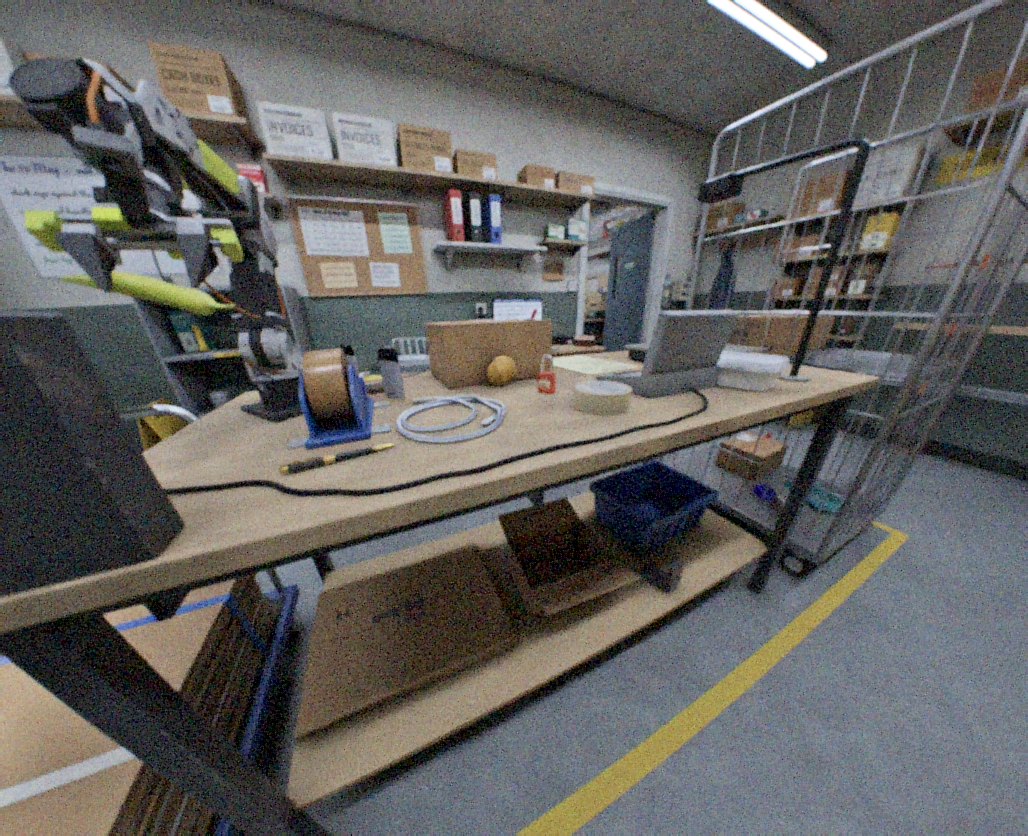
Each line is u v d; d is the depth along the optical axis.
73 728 0.436
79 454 0.178
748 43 1.773
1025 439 1.650
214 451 0.409
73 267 1.487
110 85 0.255
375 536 0.332
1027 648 0.830
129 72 1.331
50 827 0.338
